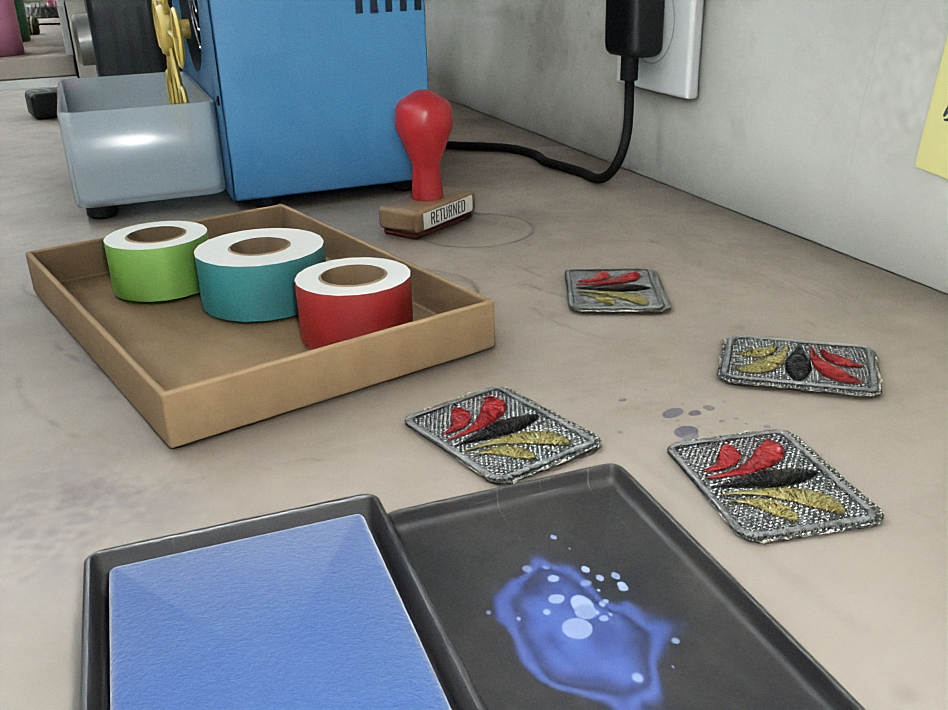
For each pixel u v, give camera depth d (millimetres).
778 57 483
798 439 296
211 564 223
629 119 583
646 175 621
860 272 440
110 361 339
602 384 338
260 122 547
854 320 387
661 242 491
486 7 813
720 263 458
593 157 682
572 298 410
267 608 208
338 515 244
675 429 306
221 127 554
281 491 278
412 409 324
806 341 361
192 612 207
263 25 528
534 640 212
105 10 738
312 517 242
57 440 310
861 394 321
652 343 371
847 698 186
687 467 280
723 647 208
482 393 330
